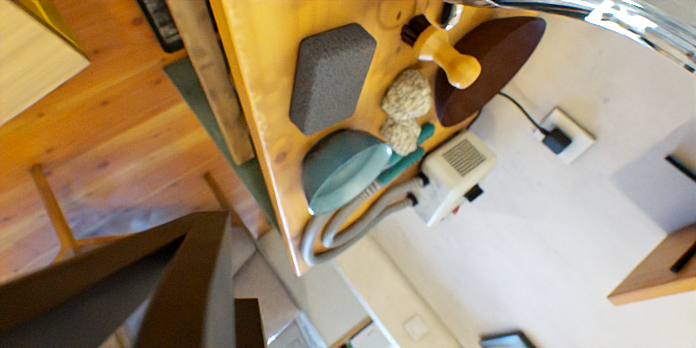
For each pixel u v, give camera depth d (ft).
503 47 1.828
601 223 2.460
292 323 7.180
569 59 2.041
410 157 2.289
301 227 2.154
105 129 3.936
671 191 1.985
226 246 0.283
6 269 4.569
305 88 1.059
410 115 1.518
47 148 3.686
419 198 2.934
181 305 0.174
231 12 0.805
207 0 3.552
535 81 2.287
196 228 0.302
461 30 1.551
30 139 3.510
